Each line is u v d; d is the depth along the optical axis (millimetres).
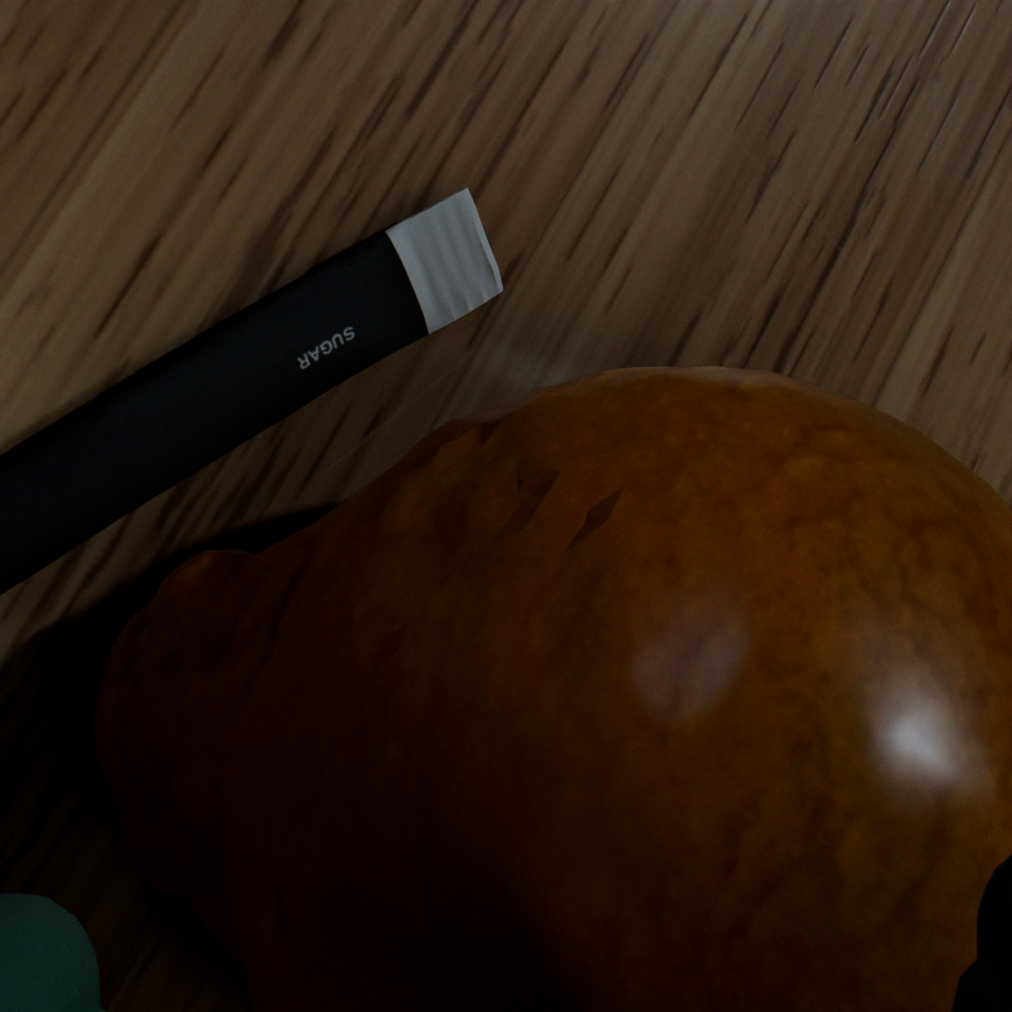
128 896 172
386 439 186
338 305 178
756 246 205
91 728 172
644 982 124
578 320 195
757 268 205
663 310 200
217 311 179
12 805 169
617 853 125
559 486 141
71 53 175
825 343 208
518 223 193
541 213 194
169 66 179
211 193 180
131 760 153
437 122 190
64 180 174
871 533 138
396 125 188
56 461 166
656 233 200
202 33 181
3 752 169
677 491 139
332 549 152
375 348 181
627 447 144
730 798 125
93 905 171
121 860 172
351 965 133
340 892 133
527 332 193
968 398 215
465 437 154
